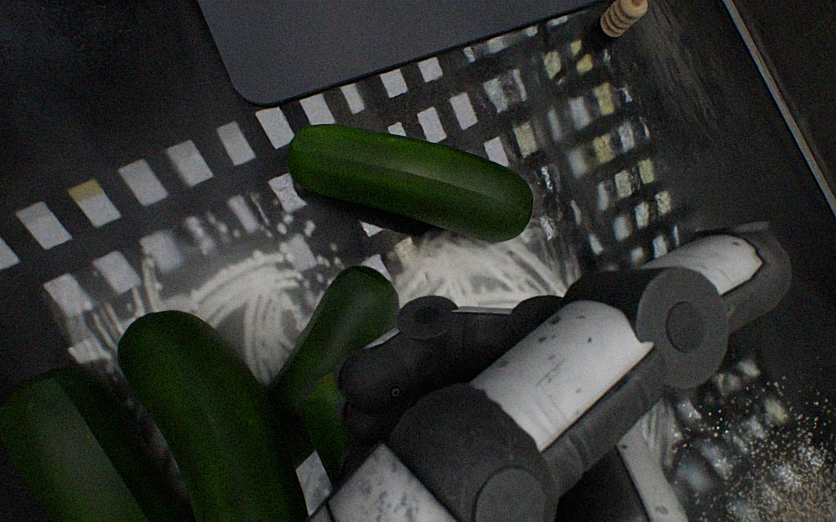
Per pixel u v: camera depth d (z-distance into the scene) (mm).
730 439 319
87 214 253
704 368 88
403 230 287
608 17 319
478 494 69
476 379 89
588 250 311
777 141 349
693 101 337
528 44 315
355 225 282
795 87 340
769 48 342
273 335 266
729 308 93
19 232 246
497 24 307
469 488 69
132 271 255
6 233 245
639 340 84
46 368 243
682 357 87
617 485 87
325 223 278
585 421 78
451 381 151
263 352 265
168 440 193
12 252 245
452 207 248
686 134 334
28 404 205
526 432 76
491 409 77
